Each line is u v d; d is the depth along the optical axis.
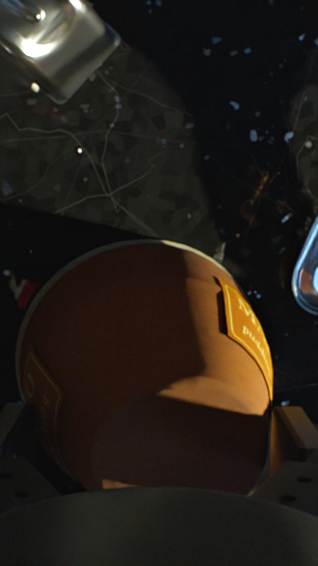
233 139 0.213
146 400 0.165
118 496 0.069
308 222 0.225
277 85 0.211
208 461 0.173
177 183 0.214
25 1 0.151
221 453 0.173
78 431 0.174
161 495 0.069
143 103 0.206
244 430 0.172
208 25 0.202
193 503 0.067
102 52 0.178
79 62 0.174
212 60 0.205
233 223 0.221
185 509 0.066
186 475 0.173
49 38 0.159
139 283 0.194
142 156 0.210
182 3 0.199
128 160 0.210
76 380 0.180
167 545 0.058
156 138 0.209
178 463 0.172
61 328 0.193
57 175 0.207
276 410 0.193
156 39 0.201
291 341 0.236
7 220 0.208
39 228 0.211
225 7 0.202
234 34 0.204
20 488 0.121
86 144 0.206
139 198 0.213
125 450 0.168
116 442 0.167
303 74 0.211
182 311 0.186
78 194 0.210
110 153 0.208
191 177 0.214
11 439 0.165
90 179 0.209
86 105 0.203
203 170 0.214
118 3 0.196
